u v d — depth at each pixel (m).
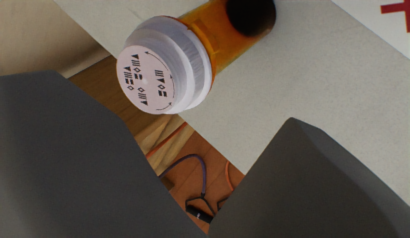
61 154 0.079
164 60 0.181
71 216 0.067
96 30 0.335
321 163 0.127
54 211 0.067
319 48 0.249
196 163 1.521
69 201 0.070
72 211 0.068
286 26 0.254
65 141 0.083
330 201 0.124
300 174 0.133
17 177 0.072
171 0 0.287
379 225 0.110
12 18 0.428
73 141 0.084
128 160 0.084
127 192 0.076
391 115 0.246
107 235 0.067
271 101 0.283
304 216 0.131
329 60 0.250
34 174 0.072
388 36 0.227
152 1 0.295
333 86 0.256
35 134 0.082
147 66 0.186
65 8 0.341
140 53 0.185
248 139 0.307
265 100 0.285
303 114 0.275
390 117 0.247
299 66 0.261
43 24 0.478
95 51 0.629
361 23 0.231
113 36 0.329
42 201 0.068
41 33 0.487
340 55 0.245
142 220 0.072
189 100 0.194
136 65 0.190
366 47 0.235
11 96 0.091
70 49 0.566
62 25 0.510
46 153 0.078
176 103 0.191
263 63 0.273
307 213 0.130
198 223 1.669
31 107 0.089
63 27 0.514
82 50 0.594
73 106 0.095
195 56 0.188
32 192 0.069
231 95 0.297
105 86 0.577
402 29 0.222
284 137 0.150
